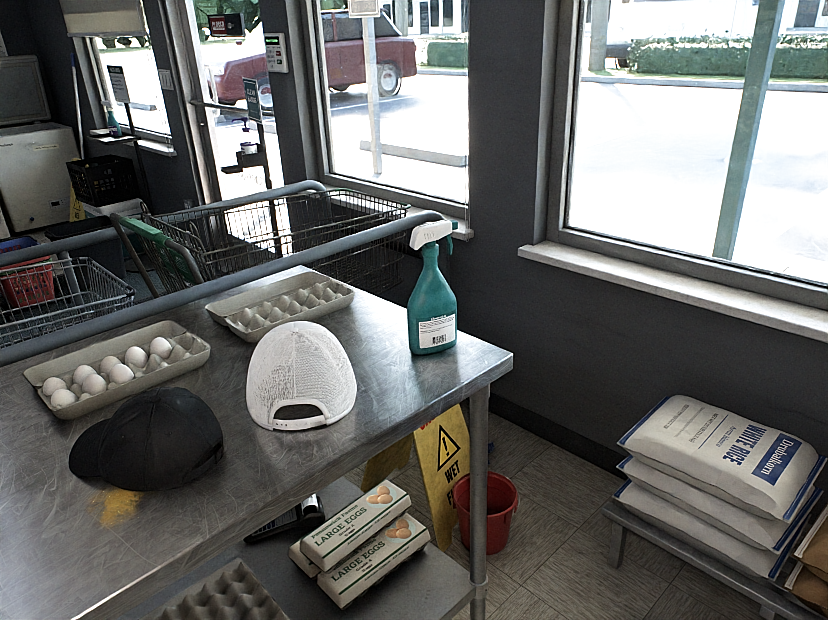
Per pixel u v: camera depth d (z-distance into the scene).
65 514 0.890
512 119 2.013
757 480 1.467
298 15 2.720
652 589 1.770
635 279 1.830
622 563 1.856
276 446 1.010
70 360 1.262
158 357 1.221
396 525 1.616
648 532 1.702
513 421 2.495
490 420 2.525
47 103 5.333
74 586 0.775
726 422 1.662
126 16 3.799
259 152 2.692
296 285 1.597
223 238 4.138
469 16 2.000
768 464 1.509
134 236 4.500
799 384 1.637
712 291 1.733
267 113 3.109
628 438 1.690
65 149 5.082
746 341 1.700
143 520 0.872
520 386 2.405
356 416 1.076
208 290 1.672
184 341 1.303
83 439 1.017
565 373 2.214
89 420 1.100
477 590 1.523
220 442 0.991
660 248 1.899
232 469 0.963
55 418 1.110
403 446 2.179
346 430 1.041
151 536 0.845
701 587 1.770
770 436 1.601
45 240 4.925
